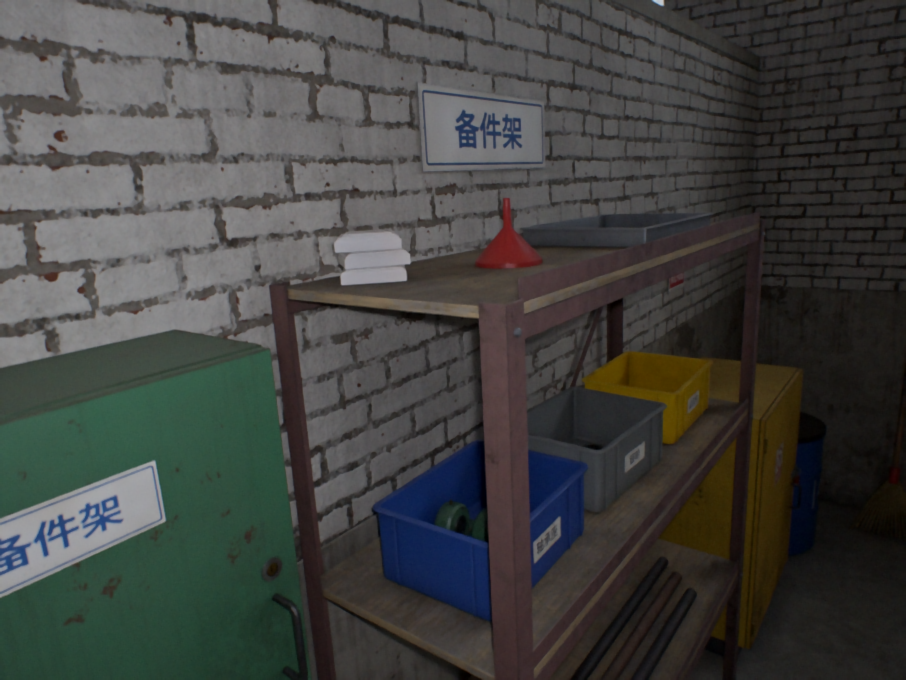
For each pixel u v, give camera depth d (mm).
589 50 1785
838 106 3119
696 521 2378
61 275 769
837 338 3342
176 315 891
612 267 953
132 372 672
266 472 769
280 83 987
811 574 2909
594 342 2016
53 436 575
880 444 3329
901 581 2827
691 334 2820
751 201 3451
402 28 1187
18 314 737
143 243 844
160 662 683
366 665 1291
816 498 3035
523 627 833
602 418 1594
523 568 816
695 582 1880
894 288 3144
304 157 1039
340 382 1155
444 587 1020
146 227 845
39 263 749
